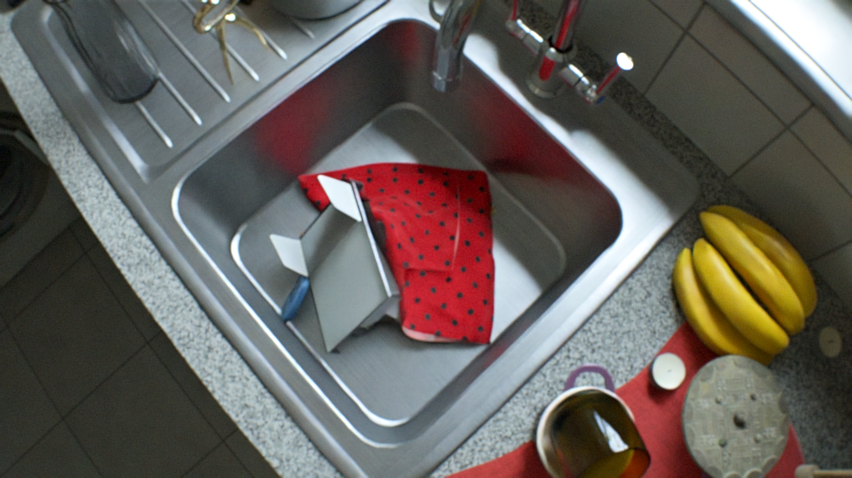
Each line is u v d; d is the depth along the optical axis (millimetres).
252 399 611
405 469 591
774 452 553
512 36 701
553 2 750
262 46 751
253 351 624
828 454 597
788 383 625
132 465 1410
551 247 870
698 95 656
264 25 762
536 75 705
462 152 914
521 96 728
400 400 798
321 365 806
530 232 877
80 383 1470
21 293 1541
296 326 826
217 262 695
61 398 1454
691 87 657
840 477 587
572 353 634
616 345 638
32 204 1338
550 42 682
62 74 729
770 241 599
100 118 708
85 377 1476
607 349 636
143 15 767
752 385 579
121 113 718
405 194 882
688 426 560
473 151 901
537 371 625
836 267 633
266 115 721
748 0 514
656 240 673
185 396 1474
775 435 561
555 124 717
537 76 704
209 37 755
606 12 685
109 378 1479
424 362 815
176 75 736
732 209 647
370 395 799
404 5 768
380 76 850
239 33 757
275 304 834
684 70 647
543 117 720
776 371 629
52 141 700
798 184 609
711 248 621
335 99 809
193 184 708
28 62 738
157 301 640
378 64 822
